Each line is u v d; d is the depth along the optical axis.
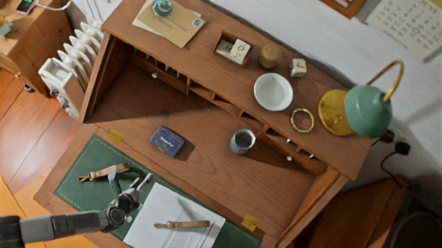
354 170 0.895
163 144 1.186
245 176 1.178
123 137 1.210
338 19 0.777
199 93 1.159
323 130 0.920
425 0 0.548
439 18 0.557
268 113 0.931
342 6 0.716
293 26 0.910
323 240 1.507
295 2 0.823
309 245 1.635
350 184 1.551
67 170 1.188
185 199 1.163
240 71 0.958
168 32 0.980
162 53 0.971
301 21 0.872
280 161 1.187
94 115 1.228
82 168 1.188
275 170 1.181
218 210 1.154
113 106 1.235
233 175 1.179
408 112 0.879
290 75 0.953
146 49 0.975
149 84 1.251
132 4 1.008
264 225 1.142
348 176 0.894
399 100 0.867
